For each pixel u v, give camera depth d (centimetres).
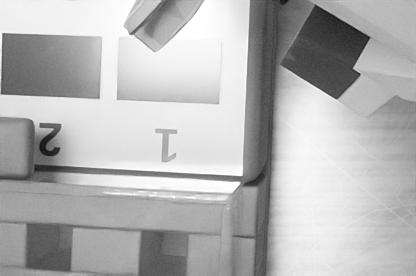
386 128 32.6
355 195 32.9
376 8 7.3
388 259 32.9
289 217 33.2
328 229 33.1
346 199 32.9
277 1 8.2
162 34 12.8
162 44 12.9
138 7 12.2
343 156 32.8
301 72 12.5
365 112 12.5
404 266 32.8
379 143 32.6
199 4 12.6
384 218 32.8
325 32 11.4
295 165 33.1
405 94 11.0
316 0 7.9
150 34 12.9
